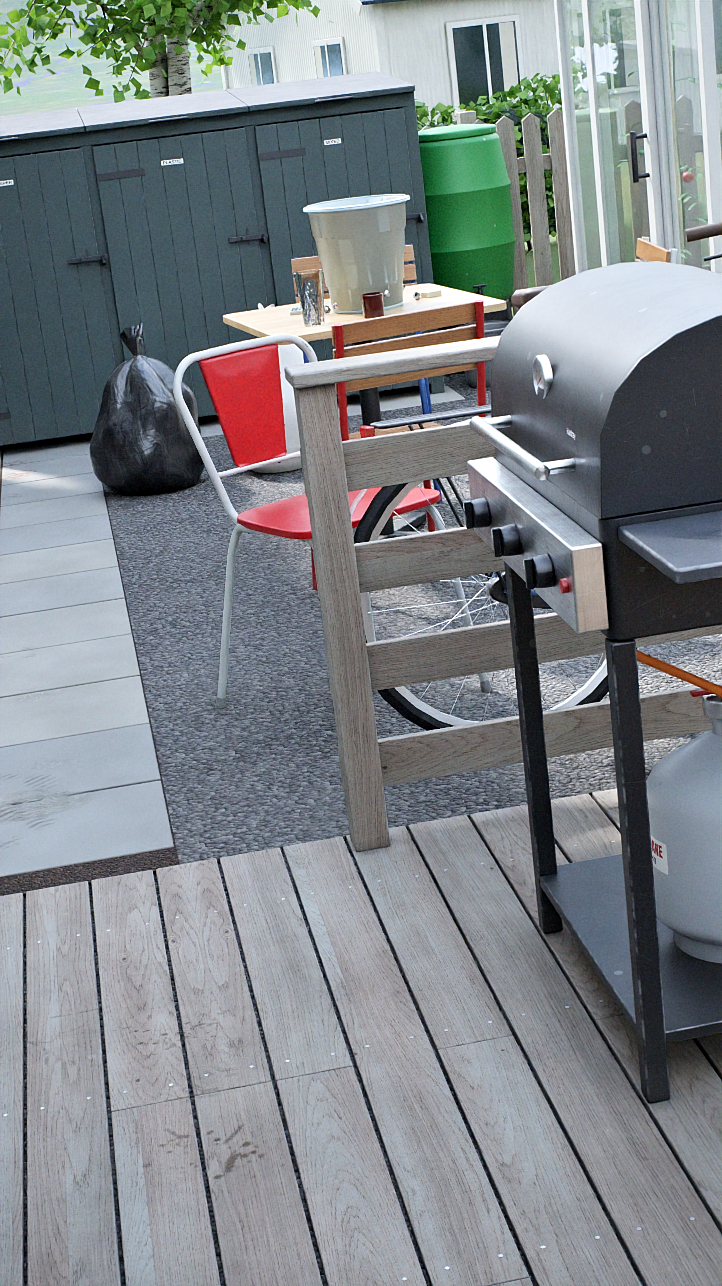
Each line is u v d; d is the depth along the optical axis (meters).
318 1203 2.623
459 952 3.290
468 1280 2.422
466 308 5.045
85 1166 2.779
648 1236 2.467
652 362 2.458
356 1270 2.469
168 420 7.025
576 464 2.600
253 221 8.105
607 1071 2.864
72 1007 3.259
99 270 8.052
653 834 2.908
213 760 4.342
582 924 3.092
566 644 3.778
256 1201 2.644
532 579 2.634
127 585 5.911
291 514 4.444
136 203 8.003
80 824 4.062
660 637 3.809
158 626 5.437
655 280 2.816
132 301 8.111
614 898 3.169
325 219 5.616
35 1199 2.711
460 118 9.083
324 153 8.078
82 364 8.147
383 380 5.035
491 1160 2.674
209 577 5.890
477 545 3.690
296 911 3.522
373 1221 2.568
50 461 7.986
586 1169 2.632
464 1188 2.616
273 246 8.148
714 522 2.471
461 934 3.385
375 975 3.244
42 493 7.385
